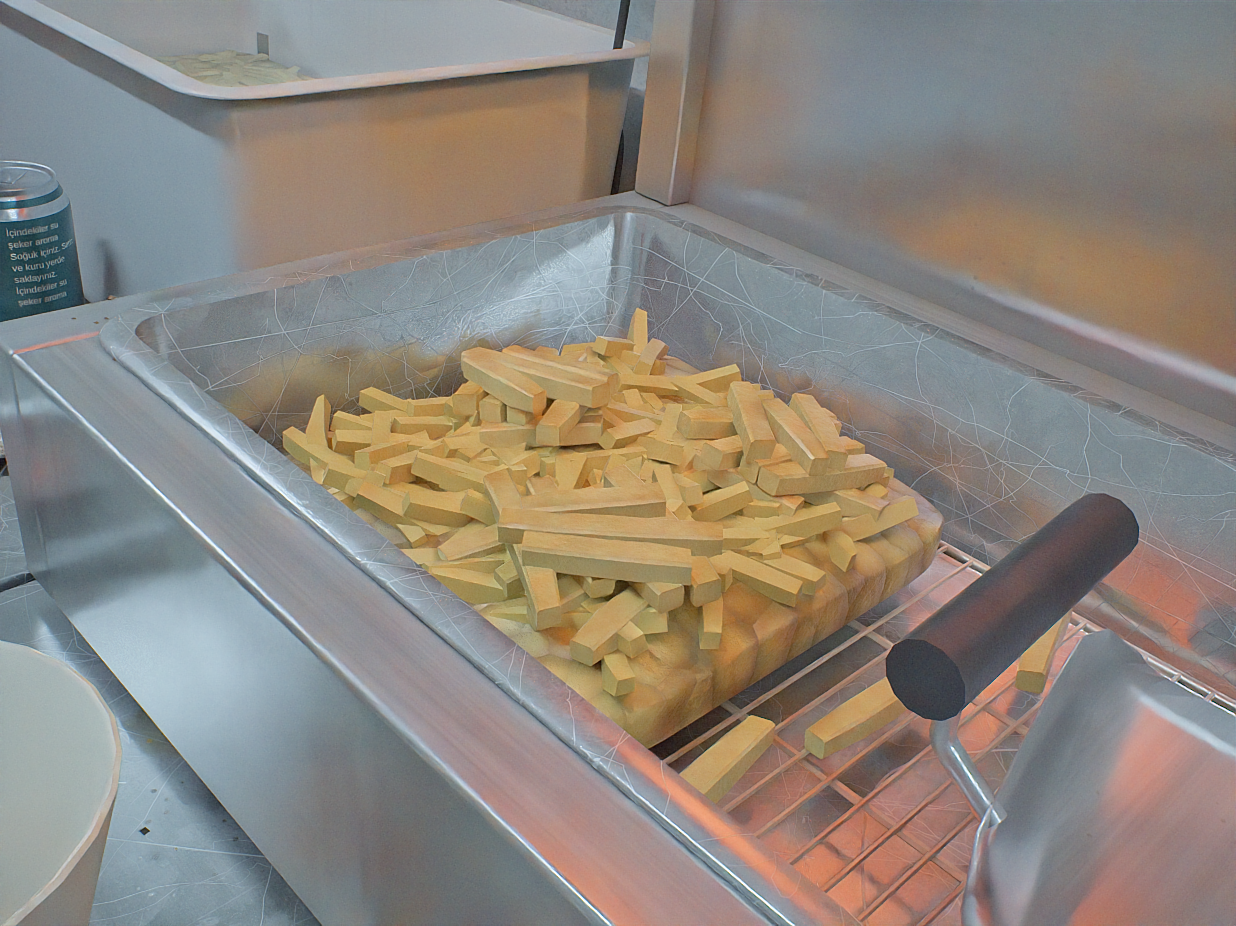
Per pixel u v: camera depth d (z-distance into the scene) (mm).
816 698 476
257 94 573
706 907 267
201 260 649
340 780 344
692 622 435
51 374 448
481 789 291
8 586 556
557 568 418
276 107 597
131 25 1014
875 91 587
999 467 544
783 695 476
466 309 610
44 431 454
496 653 330
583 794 292
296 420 560
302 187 630
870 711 427
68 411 428
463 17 877
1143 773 427
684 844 282
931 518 524
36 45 718
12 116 794
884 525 498
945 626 315
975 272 577
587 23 805
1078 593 351
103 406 431
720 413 522
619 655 409
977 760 428
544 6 882
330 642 332
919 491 578
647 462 512
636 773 296
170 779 458
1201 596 491
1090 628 505
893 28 570
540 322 650
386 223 680
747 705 441
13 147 815
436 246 591
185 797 451
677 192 688
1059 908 370
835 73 601
